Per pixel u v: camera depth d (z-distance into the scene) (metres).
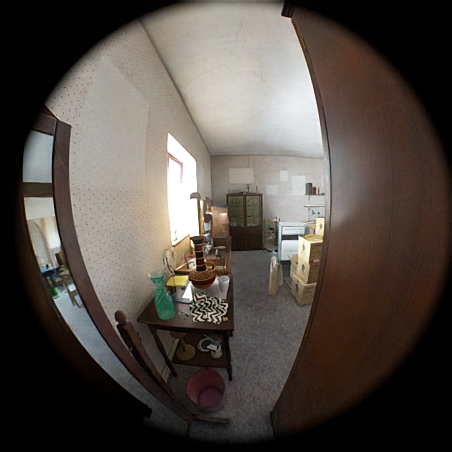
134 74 0.502
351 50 0.092
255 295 1.829
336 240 0.220
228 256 1.495
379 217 0.130
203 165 2.722
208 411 0.457
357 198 0.167
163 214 1.079
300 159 3.672
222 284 0.855
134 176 0.697
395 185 0.103
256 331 1.213
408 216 0.090
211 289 0.915
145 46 0.481
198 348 0.854
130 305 0.581
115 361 0.191
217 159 3.653
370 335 0.114
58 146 0.143
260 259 3.067
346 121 0.160
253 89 1.220
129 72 0.459
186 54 0.712
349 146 0.168
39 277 0.104
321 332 0.230
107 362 0.170
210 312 0.679
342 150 0.185
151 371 0.285
